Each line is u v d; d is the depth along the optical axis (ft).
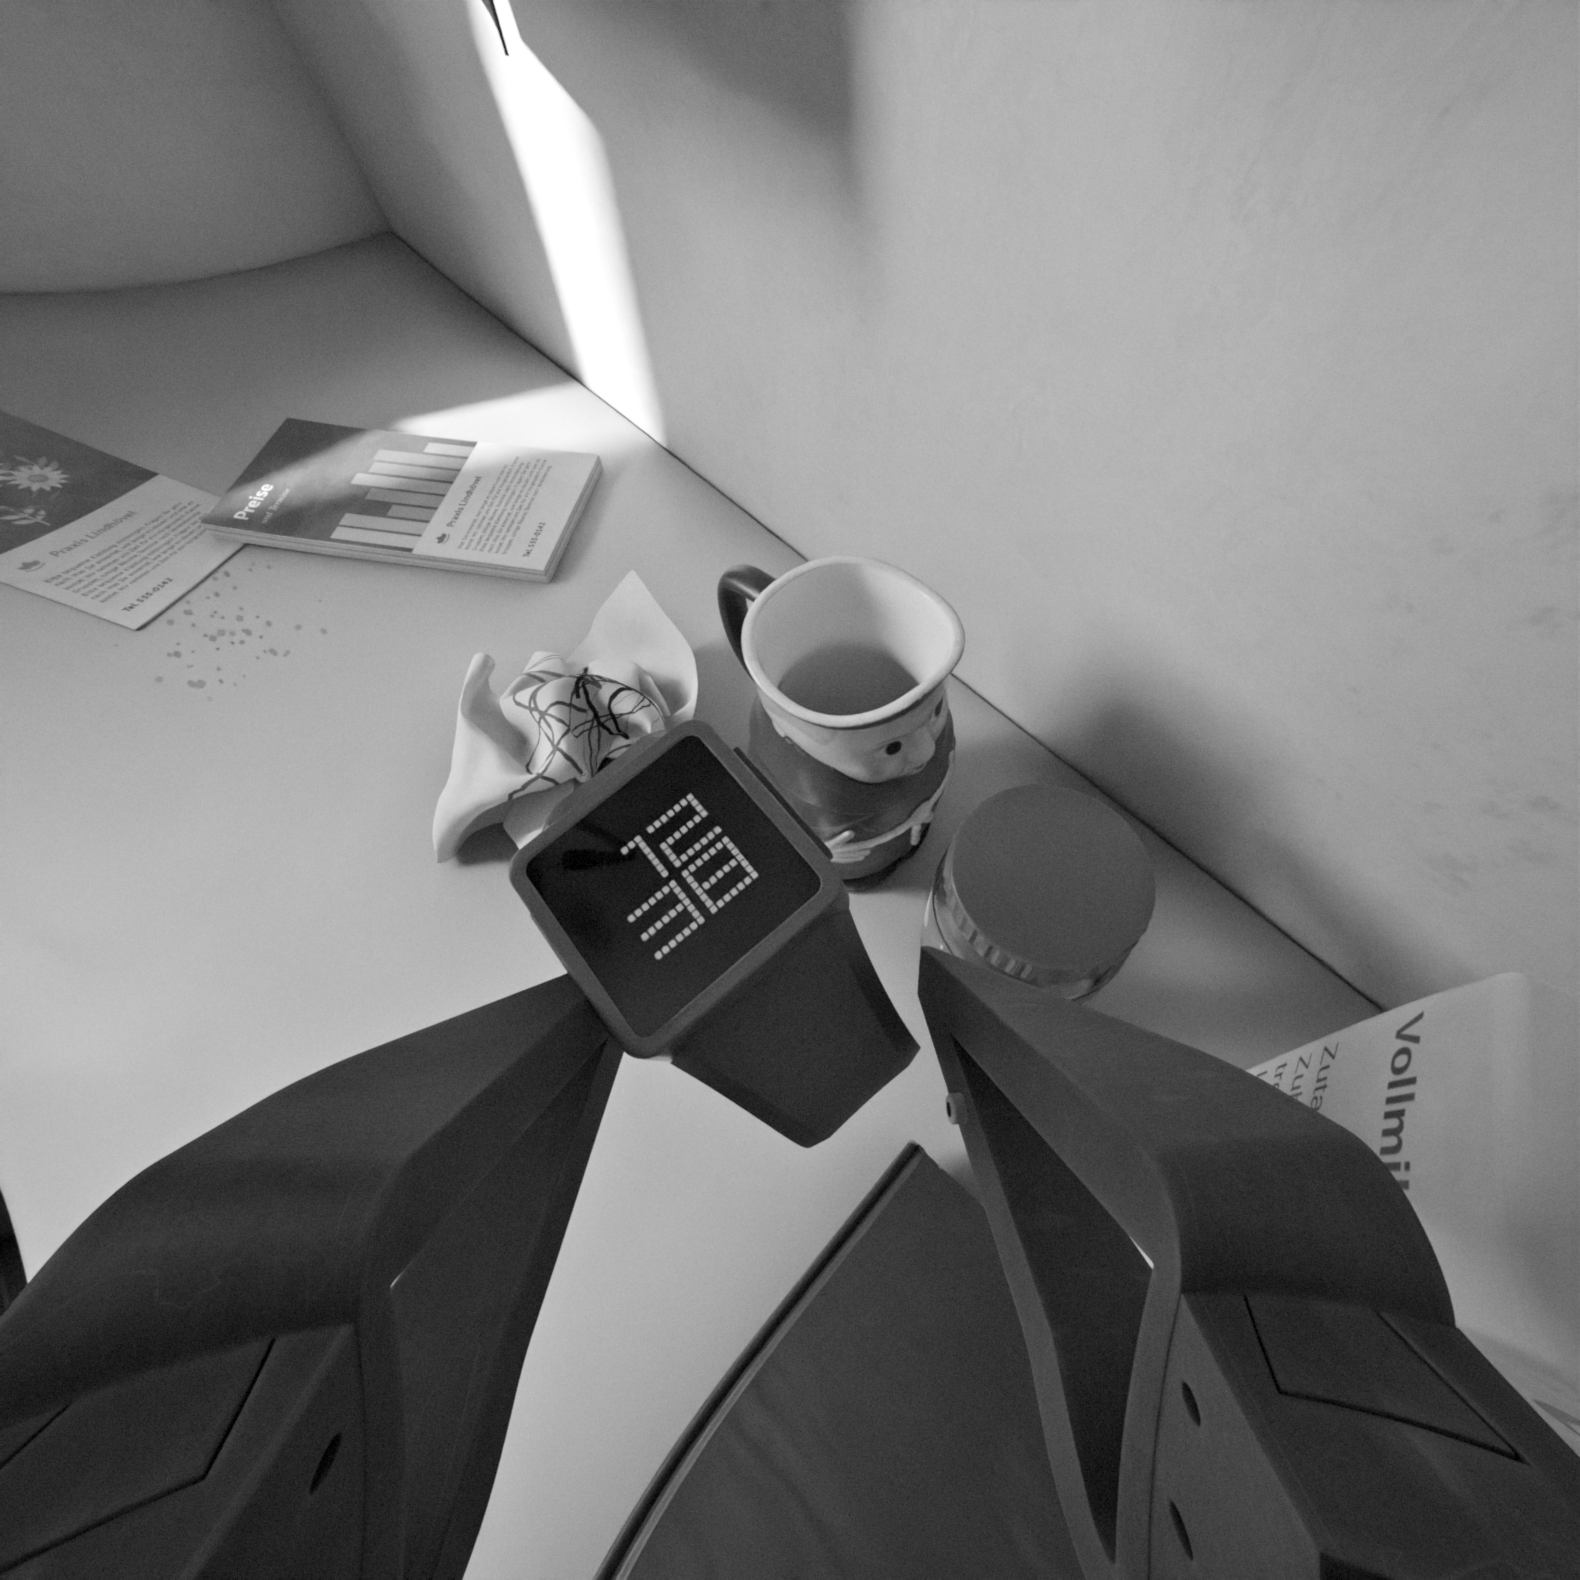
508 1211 0.332
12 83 1.829
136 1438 0.196
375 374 1.857
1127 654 1.070
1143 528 0.927
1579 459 0.630
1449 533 0.699
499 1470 0.889
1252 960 1.140
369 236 2.147
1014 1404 0.843
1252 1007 1.108
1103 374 0.845
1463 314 0.623
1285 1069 0.694
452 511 1.570
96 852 1.261
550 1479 0.884
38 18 1.817
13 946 1.193
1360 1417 0.198
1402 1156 0.504
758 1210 0.997
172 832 1.275
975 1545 0.802
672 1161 1.026
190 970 1.163
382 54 1.645
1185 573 0.922
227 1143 0.229
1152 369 0.801
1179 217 0.705
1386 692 0.825
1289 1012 1.103
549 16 1.196
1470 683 0.761
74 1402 0.204
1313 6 0.611
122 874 1.241
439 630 1.470
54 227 1.904
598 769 1.217
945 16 0.769
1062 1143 0.285
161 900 1.218
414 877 1.228
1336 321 0.668
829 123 0.915
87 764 1.340
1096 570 1.020
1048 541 1.052
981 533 1.139
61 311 1.903
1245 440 0.774
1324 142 0.626
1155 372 0.801
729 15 0.950
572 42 1.184
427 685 1.409
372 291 2.018
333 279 2.037
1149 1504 0.245
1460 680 0.765
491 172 1.572
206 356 1.875
